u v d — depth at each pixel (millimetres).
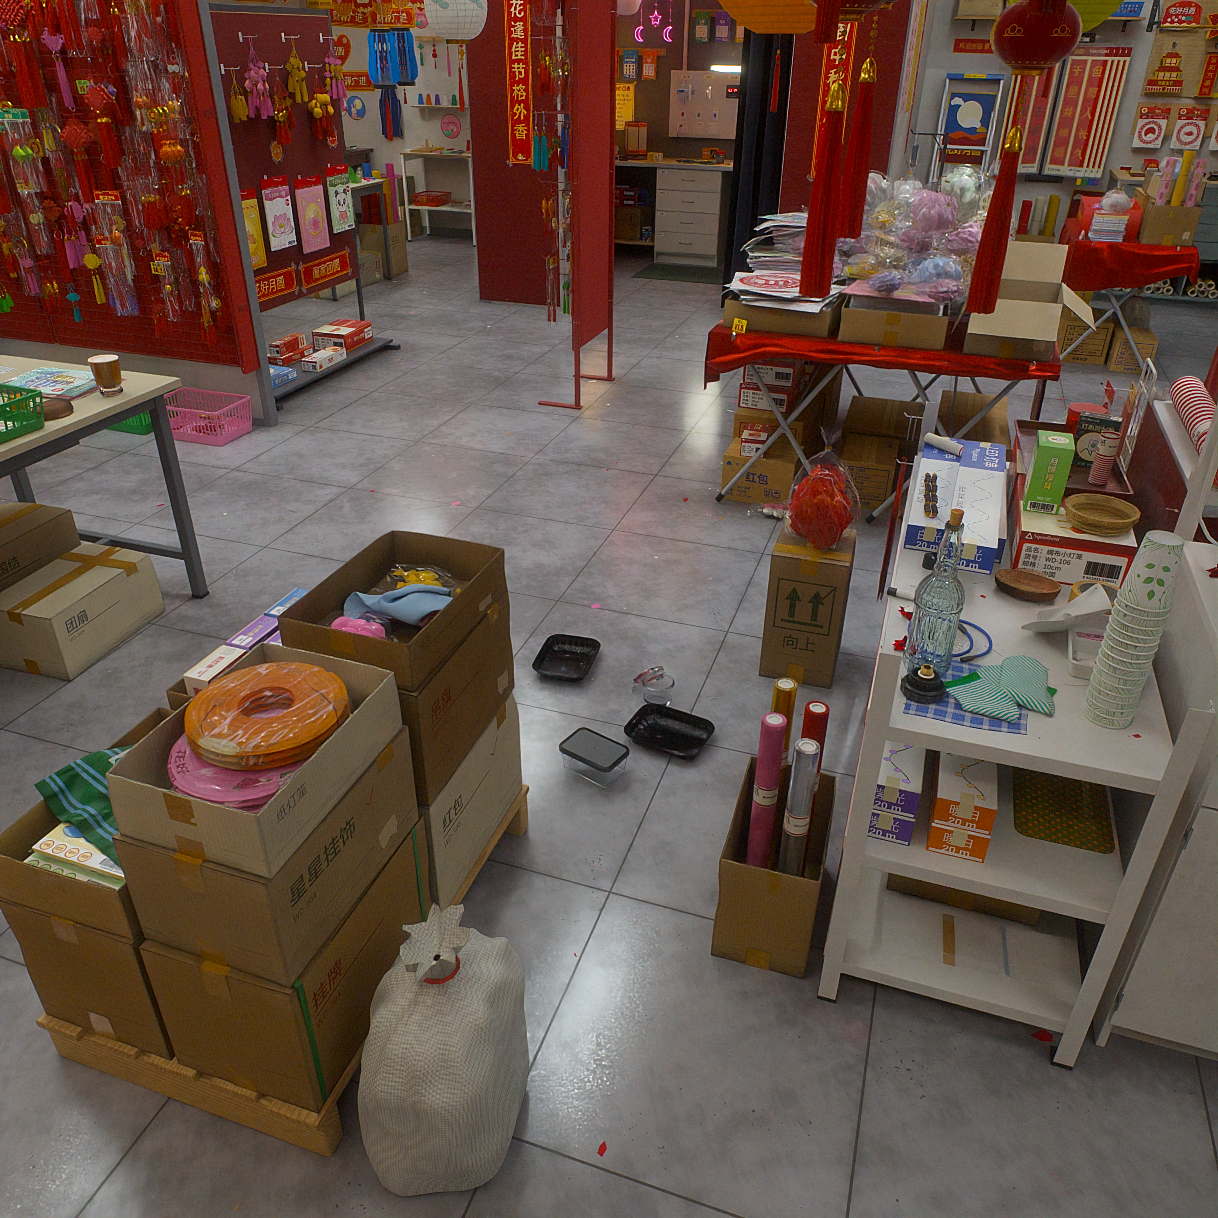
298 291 5374
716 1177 1661
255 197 4845
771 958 2013
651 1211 1612
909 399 5303
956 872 1723
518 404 5168
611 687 2916
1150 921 1701
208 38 4000
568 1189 1642
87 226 4608
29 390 2596
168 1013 1627
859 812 1714
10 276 4906
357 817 1592
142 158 4337
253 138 4832
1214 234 6917
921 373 5724
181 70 4078
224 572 3518
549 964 2041
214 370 4773
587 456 4532
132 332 4821
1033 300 3577
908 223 3884
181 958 1537
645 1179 1657
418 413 5028
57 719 2754
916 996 1981
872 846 1776
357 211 9733
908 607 1919
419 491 4163
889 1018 1935
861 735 2726
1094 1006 1749
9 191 4659
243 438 4691
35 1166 1666
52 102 4332
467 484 4234
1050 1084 1816
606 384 5483
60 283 4823
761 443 3963
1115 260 5405
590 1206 1618
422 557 2077
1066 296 3351
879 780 1747
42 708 2798
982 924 1991
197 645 3095
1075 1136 1730
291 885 1444
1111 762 1537
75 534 3301
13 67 4309
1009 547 2191
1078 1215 1613
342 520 3906
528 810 2447
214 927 1478
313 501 4063
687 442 4703
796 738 2711
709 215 8162
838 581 2738
